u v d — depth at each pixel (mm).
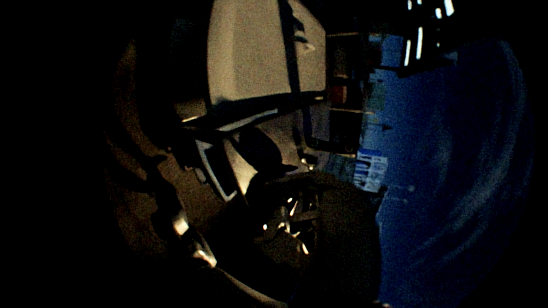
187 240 168
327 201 78
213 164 660
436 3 1008
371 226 54
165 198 184
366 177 8998
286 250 67
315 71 591
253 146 263
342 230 55
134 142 218
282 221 101
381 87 788
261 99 298
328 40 701
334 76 911
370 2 3245
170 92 257
